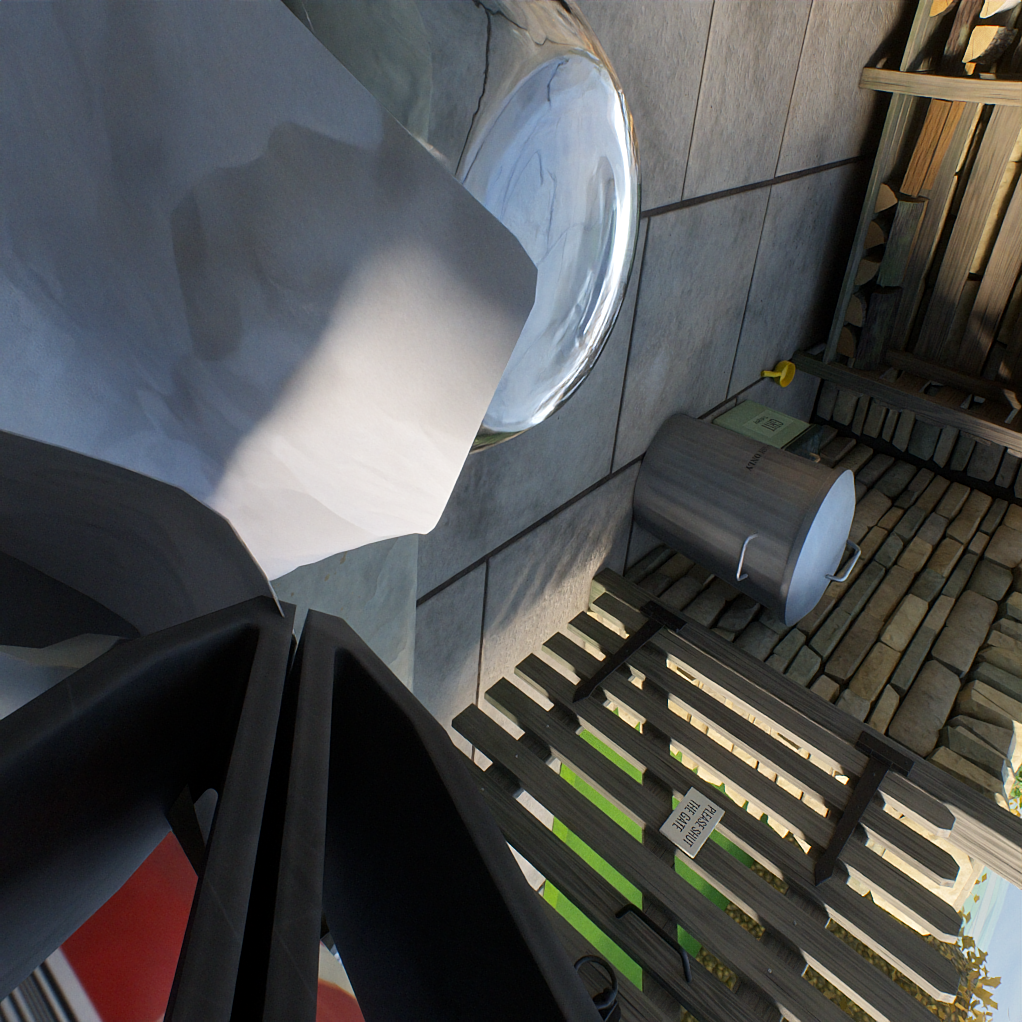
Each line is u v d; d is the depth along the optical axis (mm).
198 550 98
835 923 5756
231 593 96
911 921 1877
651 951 1404
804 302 2897
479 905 51
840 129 2604
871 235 2757
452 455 115
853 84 2561
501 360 95
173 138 106
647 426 2224
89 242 134
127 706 51
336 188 93
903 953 1449
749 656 2061
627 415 2105
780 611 2077
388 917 60
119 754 53
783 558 2018
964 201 2837
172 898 196
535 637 2115
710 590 2402
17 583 171
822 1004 1361
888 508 2955
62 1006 175
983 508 2972
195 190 108
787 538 2010
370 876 62
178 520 86
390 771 58
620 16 1526
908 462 3301
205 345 128
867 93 2684
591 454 2019
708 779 2194
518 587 1953
